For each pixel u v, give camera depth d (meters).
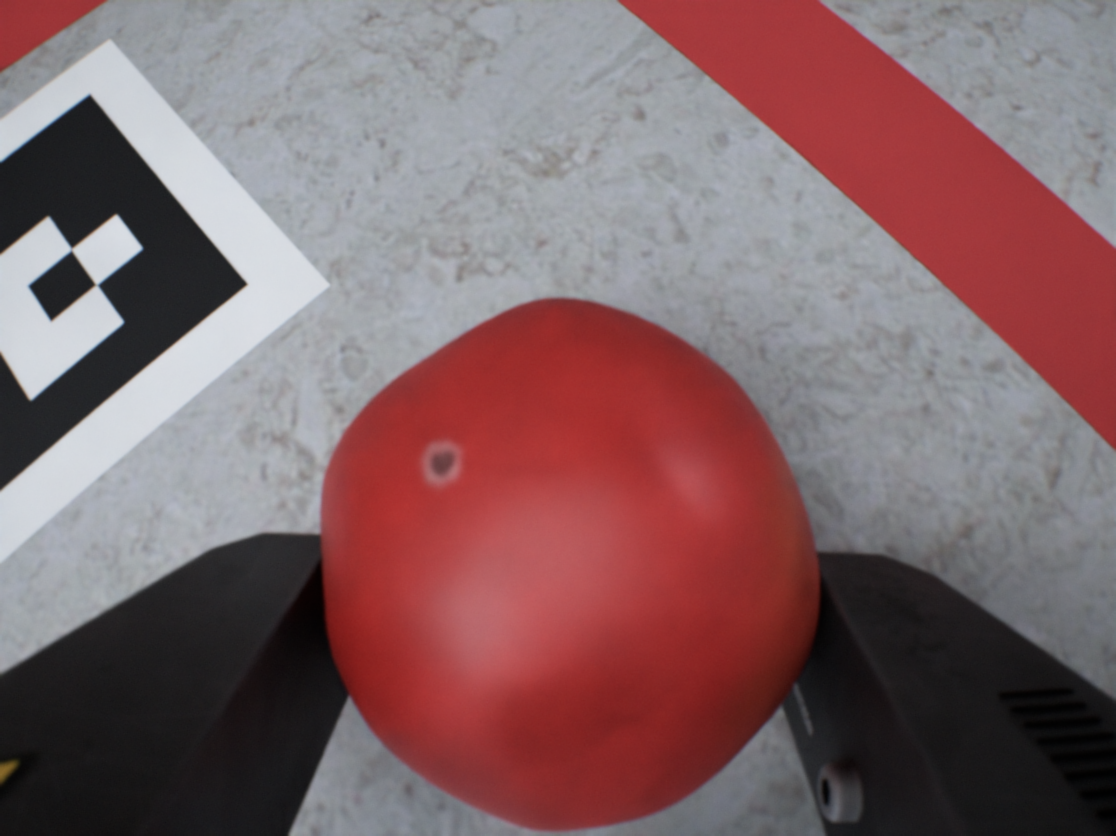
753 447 0.075
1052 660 0.073
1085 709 0.066
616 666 0.066
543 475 0.068
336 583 0.075
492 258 0.150
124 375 0.144
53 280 0.152
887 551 0.129
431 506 0.070
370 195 0.156
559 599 0.066
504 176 0.156
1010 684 0.070
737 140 0.157
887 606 0.083
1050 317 0.142
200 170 0.159
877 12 0.167
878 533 0.130
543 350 0.075
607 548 0.066
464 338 0.083
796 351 0.141
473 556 0.067
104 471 0.138
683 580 0.066
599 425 0.070
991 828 0.053
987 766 0.059
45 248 0.155
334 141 0.160
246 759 0.069
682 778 0.074
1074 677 0.071
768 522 0.071
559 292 0.147
